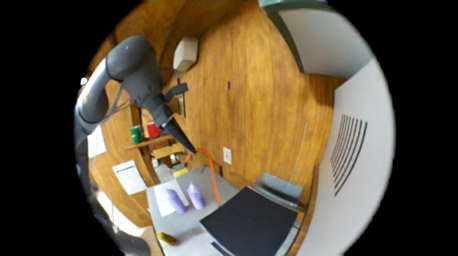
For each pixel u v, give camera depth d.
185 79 0.930
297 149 0.329
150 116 1.885
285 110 0.331
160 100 0.179
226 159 0.672
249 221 0.167
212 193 0.571
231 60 0.438
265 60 0.320
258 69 0.356
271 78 0.332
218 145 0.717
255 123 0.445
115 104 0.115
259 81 0.372
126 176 0.364
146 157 0.634
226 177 0.759
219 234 0.134
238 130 0.534
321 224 0.055
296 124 0.313
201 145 0.948
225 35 0.404
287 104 0.320
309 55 0.123
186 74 0.892
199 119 0.846
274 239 0.112
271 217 0.169
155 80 0.149
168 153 1.152
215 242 0.116
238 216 0.182
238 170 0.621
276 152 0.400
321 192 0.125
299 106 0.289
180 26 0.372
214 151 0.783
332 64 0.108
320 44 0.070
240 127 0.518
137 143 0.386
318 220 0.071
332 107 0.202
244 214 0.187
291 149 0.348
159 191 0.499
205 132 0.816
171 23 0.291
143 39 0.065
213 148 0.783
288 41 0.102
